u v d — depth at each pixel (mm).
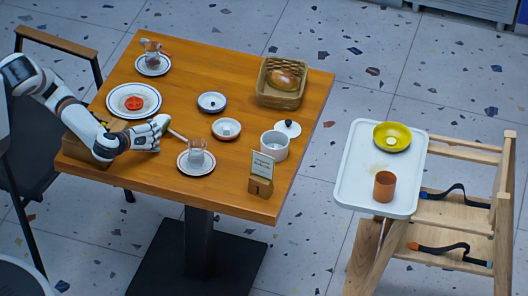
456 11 5184
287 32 5127
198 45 3824
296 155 3464
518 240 4283
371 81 4911
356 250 3747
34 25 5064
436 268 4160
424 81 4932
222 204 3305
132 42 3816
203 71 3727
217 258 4111
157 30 5086
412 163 3457
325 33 5138
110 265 4084
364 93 4851
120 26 5092
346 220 4310
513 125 4756
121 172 3370
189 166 3397
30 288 3655
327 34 5133
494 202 3343
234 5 5252
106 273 4057
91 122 3255
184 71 3722
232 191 3339
